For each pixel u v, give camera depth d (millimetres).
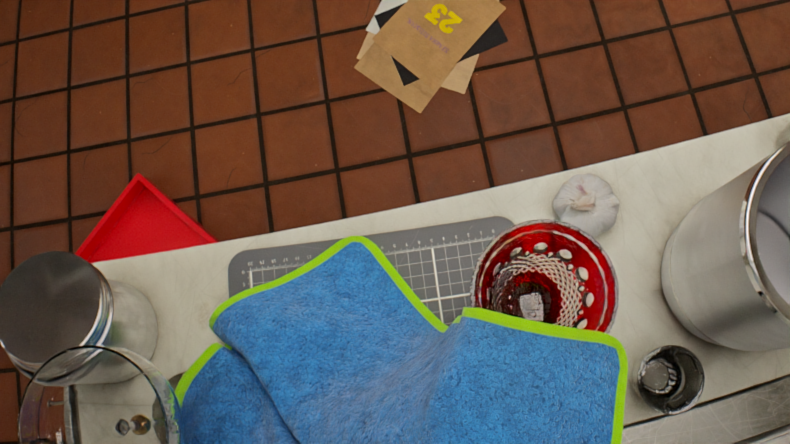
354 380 474
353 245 562
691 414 508
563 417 379
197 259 561
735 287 377
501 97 1532
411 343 501
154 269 556
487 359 390
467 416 377
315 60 1569
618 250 567
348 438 412
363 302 534
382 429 401
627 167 596
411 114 1516
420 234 571
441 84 1542
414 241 568
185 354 527
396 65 1560
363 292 541
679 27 1600
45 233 1390
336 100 1531
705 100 1525
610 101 1526
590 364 397
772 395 512
